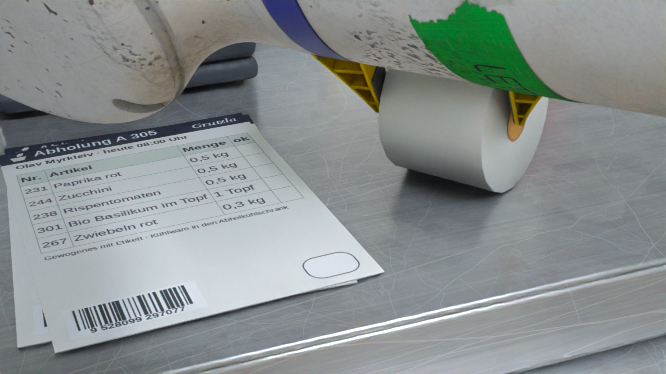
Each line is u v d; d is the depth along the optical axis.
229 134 0.603
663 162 0.561
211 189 0.538
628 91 0.169
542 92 0.185
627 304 0.473
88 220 0.510
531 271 0.462
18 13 0.209
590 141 0.588
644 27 0.152
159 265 0.468
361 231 0.499
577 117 0.621
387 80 0.516
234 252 0.477
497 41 0.170
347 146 0.590
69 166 0.568
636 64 0.160
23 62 0.230
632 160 0.564
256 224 0.502
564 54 0.166
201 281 0.455
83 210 0.519
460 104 0.494
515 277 0.457
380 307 0.438
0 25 0.219
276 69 0.711
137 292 0.448
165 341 0.419
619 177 0.545
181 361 0.407
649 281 0.471
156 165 0.566
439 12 0.171
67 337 0.418
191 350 0.413
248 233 0.494
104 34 0.201
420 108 0.505
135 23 0.198
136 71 0.211
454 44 0.177
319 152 0.584
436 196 0.531
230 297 0.442
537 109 0.539
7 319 0.437
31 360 0.410
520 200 0.524
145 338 0.422
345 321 0.429
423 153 0.516
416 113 0.507
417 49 0.185
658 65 0.158
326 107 0.645
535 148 0.551
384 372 0.439
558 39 0.163
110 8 0.194
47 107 0.248
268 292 0.445
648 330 0.485
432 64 0.189
